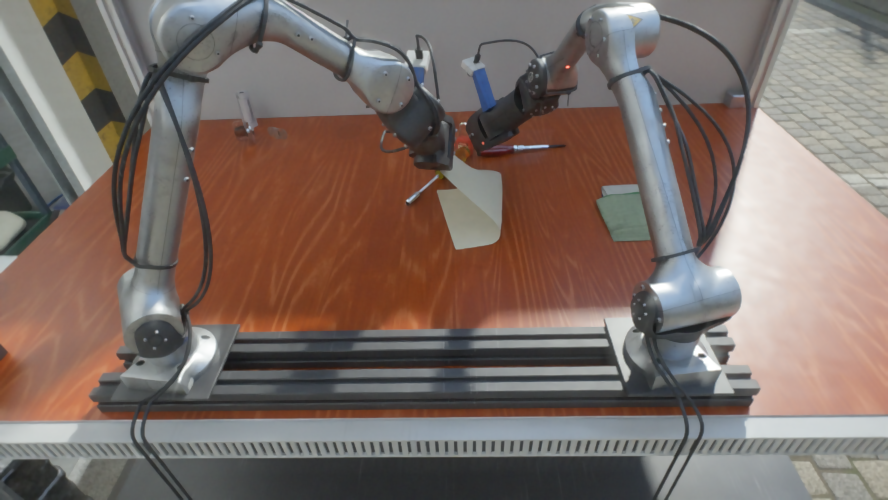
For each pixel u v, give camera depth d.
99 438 0.676
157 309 0.604
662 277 0.603
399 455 0.681
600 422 0.663
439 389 0.662
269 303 0.859
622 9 0.621
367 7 1.258
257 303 0.860
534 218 1.017
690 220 0.989
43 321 0.848
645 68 0.617
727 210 0.648
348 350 0.721
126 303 0.611
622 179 1.116
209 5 0.475
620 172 1.139
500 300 0.841
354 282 0.891
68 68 1.371
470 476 1.250
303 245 0.980
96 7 1.422
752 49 1.307
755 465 1.241
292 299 0.864
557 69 0.812
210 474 1.282
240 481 1.264
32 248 1.010
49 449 0.693
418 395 0.664
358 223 1.029
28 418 0.701
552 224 0.998
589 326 0.788
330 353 0.724
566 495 1.204
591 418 0.670
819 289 0.829
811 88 3.526
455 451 0.679
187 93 0.529
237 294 0.879
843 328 0.764
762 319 0.784
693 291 0.587
